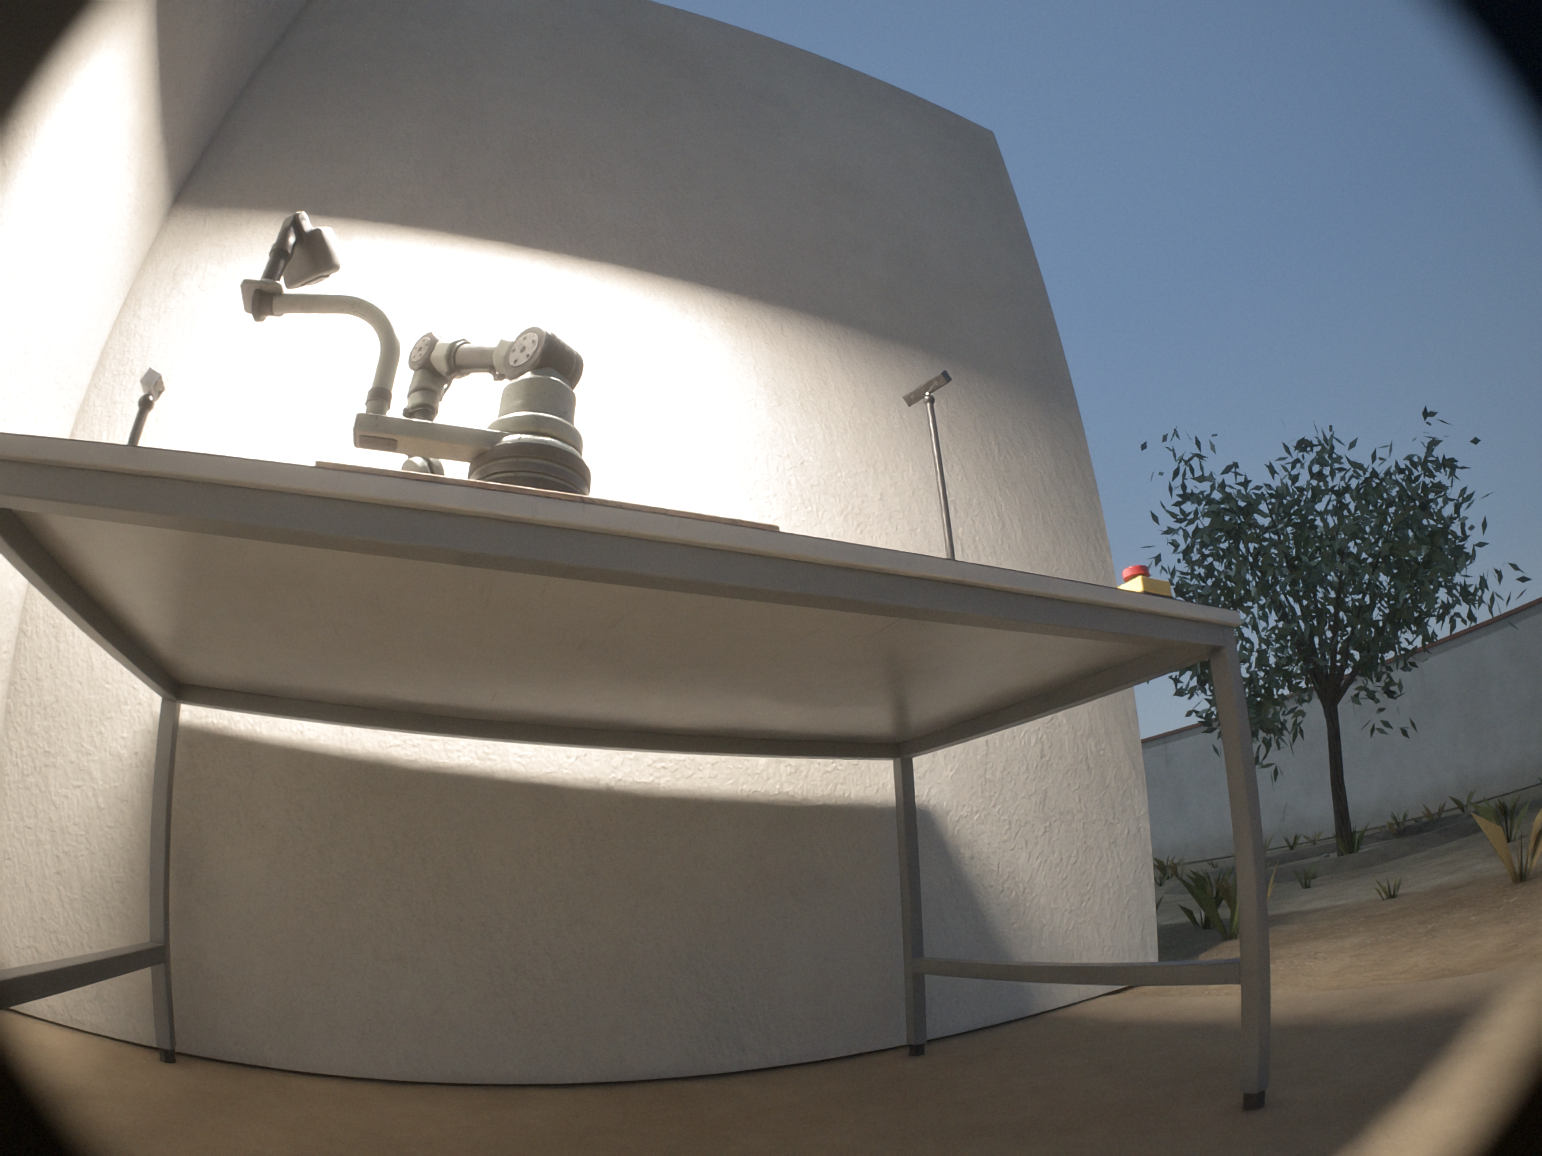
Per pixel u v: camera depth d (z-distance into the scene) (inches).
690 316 78.22
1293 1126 26.13
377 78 71.27
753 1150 36.89
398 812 51.82
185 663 39.90
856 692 48.75
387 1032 45.65
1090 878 77.08
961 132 118.11
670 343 75.98
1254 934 33.62
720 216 85.25
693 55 95.36
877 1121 41.25
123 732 43.37
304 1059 41.99
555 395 34.41
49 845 37.46
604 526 25.77
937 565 31.10
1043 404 99.01
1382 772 321.49
